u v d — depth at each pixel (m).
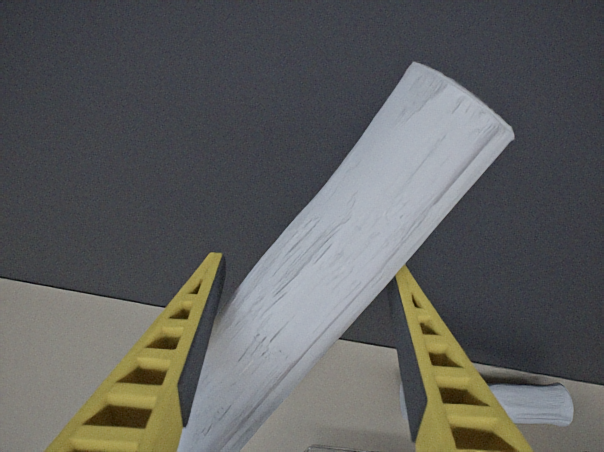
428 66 0.211
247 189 0.305
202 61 0.231
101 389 0.096
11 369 0.437
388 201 0.115
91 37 0.232
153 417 0.091
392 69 0.216
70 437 0.086
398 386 0.434
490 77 0.210
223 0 0.204
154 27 0.221
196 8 0.209
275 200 0.308
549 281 0.324
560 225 0.277
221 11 0.208
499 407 0.098
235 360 0.131
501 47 0.198
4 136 0.308
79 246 0.411
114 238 0.388
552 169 0.245
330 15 0.200
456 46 0.201
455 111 0.108
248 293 0.133
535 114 0.220
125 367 0.102
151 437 0.087
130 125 0.277
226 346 0.133
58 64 0.250
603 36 0.186
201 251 0.379
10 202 0.373
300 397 0.426
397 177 0.114
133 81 0.250
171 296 0.458
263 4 0.202
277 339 0.127
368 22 0.200
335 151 0.263
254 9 0.205
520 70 0.204
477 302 0.363
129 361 0.104
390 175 0.115
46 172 0.331
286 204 0.310
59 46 0.240
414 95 0.113
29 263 0.459
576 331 0.370
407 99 0.114
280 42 0.215
